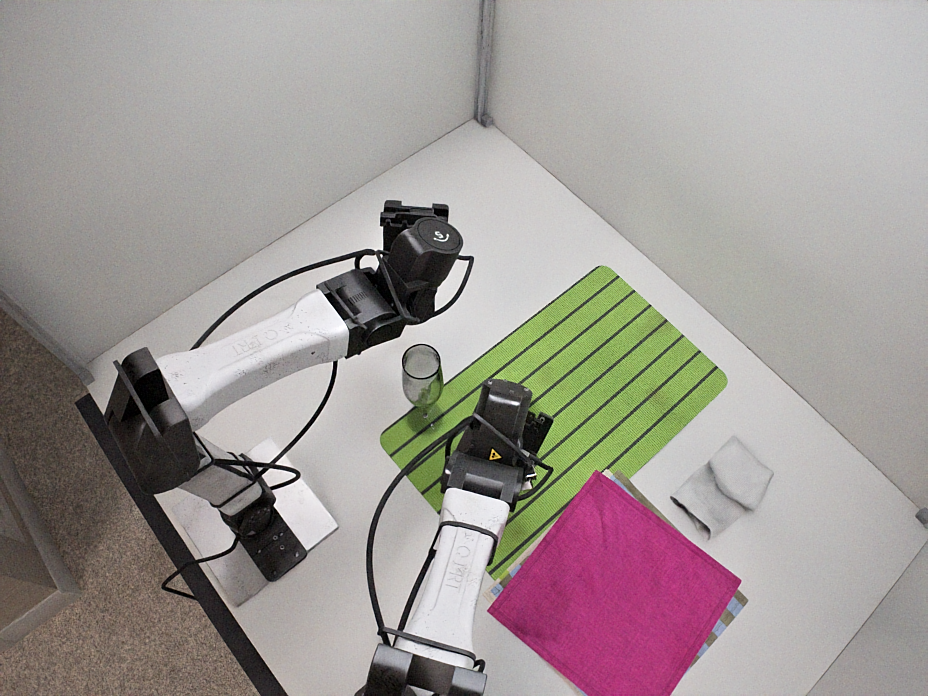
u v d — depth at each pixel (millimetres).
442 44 1158
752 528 1016
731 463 1015
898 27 642
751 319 1107
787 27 745
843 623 951
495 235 1254
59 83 748
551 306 1184
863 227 825
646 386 1118
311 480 1042
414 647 524
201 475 735
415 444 1068
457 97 1301
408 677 544
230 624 947
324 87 1047
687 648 934
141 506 1021
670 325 1171
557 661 926
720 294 1133
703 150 970
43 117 765
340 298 695
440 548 607
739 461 1017
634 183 1141
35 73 720
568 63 1088
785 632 946
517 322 1172
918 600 863
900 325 864
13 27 666
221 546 982
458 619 549
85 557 1707
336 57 1018
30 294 938
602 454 1064
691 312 1187
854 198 811
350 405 1099
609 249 1244
